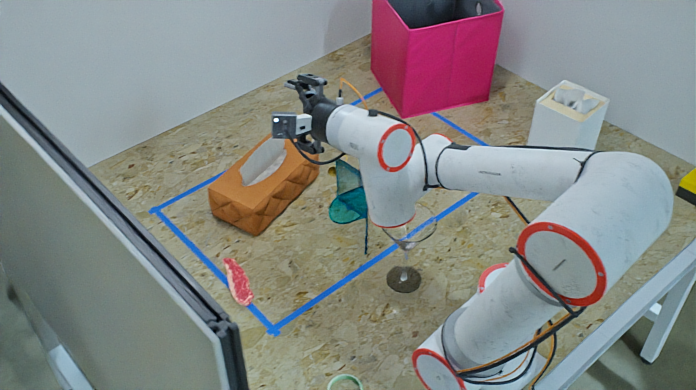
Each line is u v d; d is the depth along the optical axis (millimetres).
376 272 1591
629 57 1846
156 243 667
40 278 1243
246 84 2069
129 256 671
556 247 852
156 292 657
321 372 1406
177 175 1826
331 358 1429
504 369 1335
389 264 1608
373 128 1125
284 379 1395
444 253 1632
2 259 1570
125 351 935
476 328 1085
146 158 1874
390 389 1380
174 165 1854
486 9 1971
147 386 929
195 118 1999
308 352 1439
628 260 853
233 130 1960
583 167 995
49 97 1678
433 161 1207
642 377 2218
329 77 2147
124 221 695
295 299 1536
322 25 2159
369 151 1125
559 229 834
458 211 1731
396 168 1144
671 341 2314
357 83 2124
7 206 1126
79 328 1168
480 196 1769
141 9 1719
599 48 1899
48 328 1980
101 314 944
